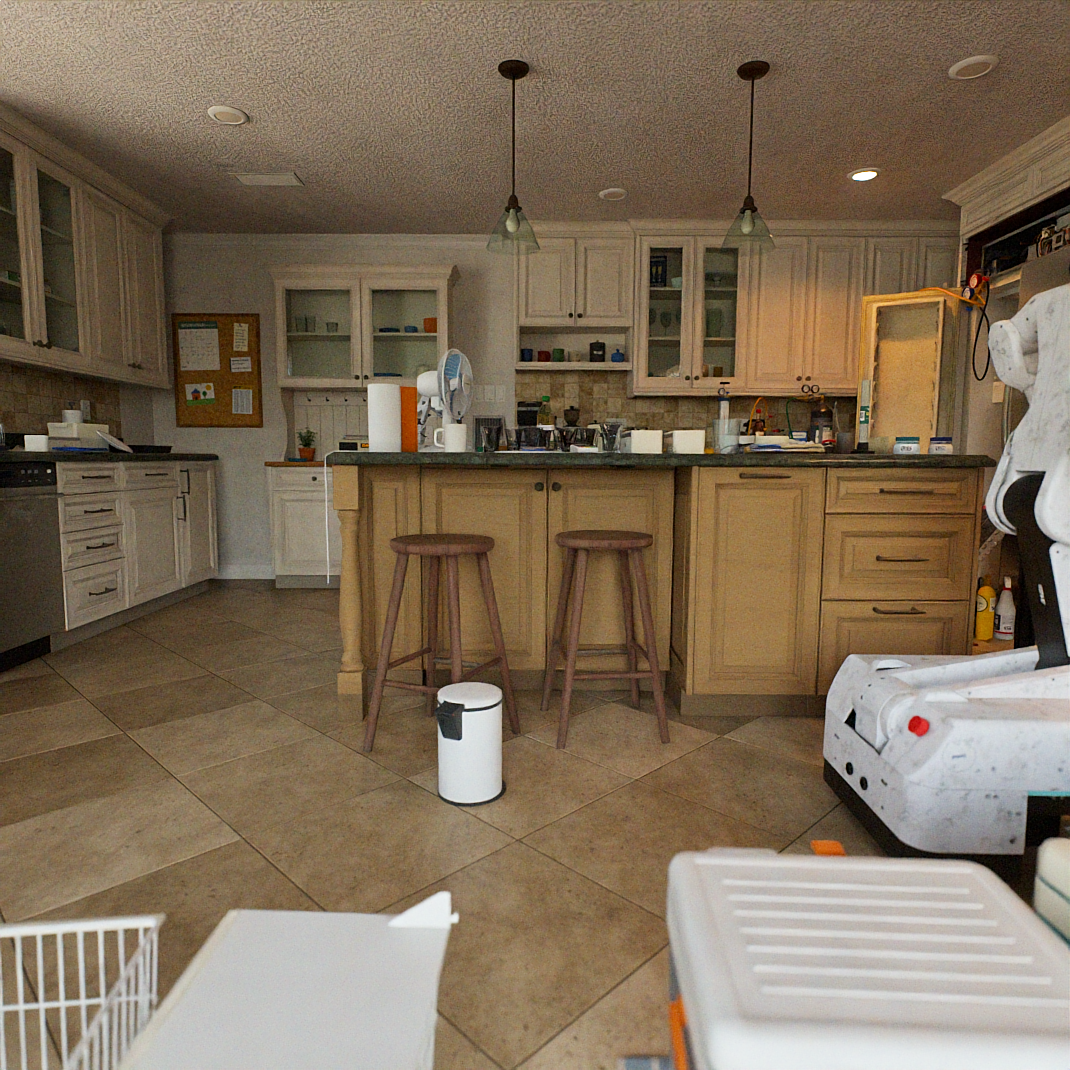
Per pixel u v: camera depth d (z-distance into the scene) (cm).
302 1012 84.6
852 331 476.2
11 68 287.5
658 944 133.0
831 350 477.6
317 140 351.5
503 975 124.8
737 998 71.2
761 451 255.6
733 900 87.2
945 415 421.8
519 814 181.2
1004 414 366.7
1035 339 174.0
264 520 525.1
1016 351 175.6
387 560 265.6
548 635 268.0
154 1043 80.0
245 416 516.5
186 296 509.1
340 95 307.7
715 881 91.1
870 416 430.9
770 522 236.6
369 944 96.5
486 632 268.2
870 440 272.6
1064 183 334.9
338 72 289.3
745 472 235.3
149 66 285.5
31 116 328.1
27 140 336.9
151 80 296.1
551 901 145.7
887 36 262.9
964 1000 71.2
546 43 268.3
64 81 297.3
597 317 480.5
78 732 233.5
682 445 240.7
